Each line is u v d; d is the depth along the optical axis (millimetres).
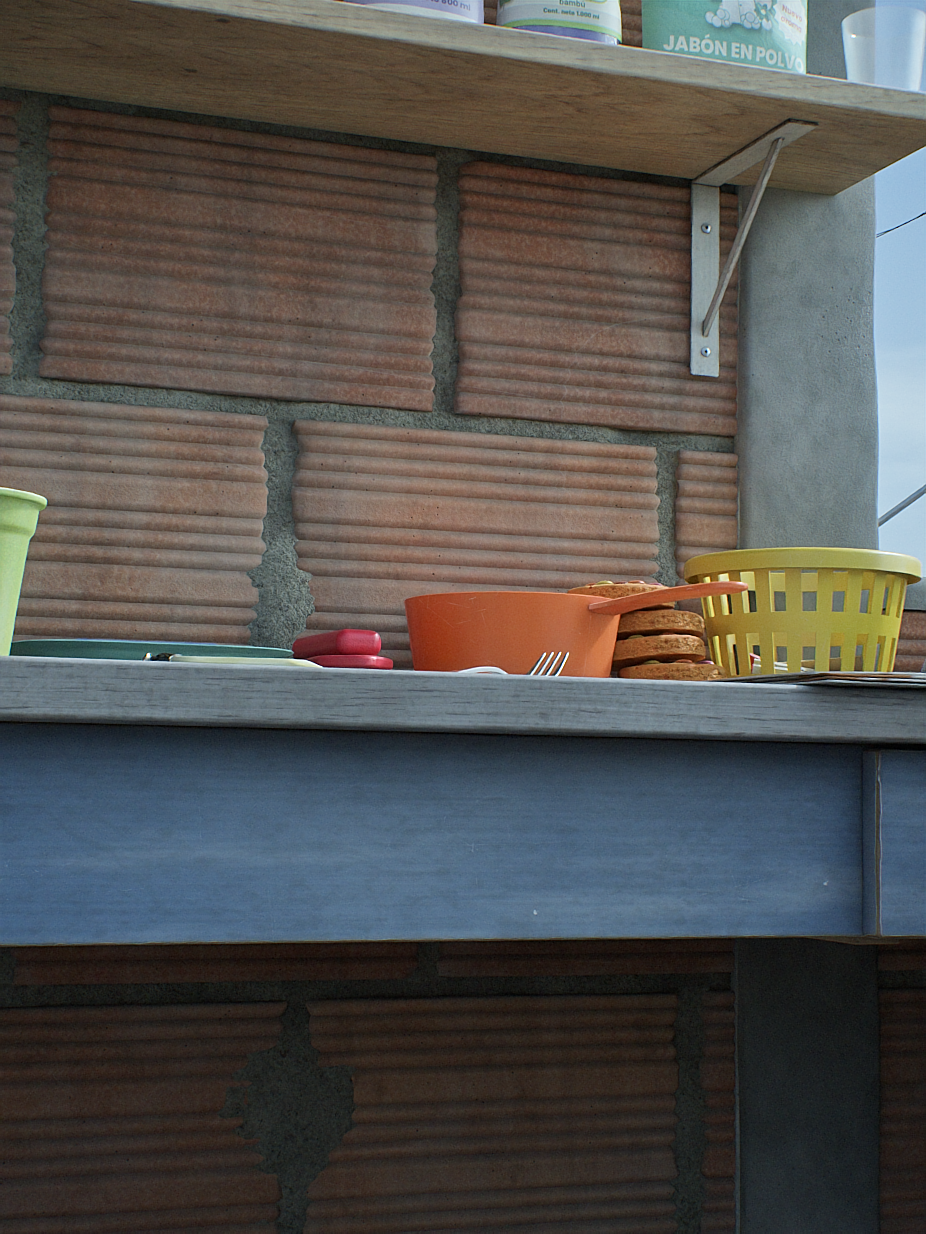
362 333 1550
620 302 1626
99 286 1480
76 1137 1428
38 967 1425
